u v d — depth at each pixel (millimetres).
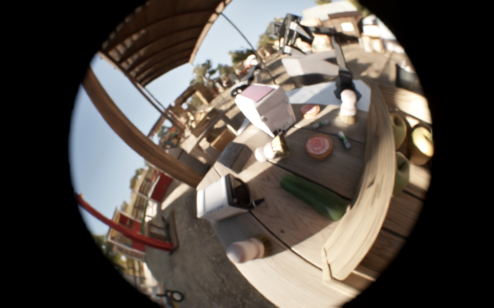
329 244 76
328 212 104
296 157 249
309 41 169
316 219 138
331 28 116
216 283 390
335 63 747
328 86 550
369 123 121
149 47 792
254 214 218
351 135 177
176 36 1123
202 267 601
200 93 9720
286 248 129
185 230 1173
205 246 835
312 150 218
